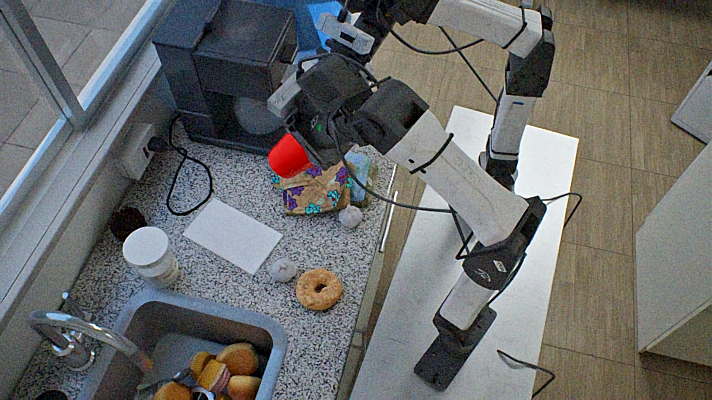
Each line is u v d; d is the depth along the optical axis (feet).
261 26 3.779
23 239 3.448
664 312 6.181
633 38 9.666
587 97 8.882
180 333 4.125
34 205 3.592
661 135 8.476
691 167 6.297
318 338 3.646
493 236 2.322
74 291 3.798
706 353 6.114
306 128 2.728
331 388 3.473
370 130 2.288
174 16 3.764
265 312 3.738
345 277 3.887
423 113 2.328
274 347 3.602
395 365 3.525
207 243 4.003
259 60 3.602
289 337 3.647
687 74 9.206
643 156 8.249
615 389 6.390
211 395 3.890
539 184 4.303
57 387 3.447
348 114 2.388
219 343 4.086
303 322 3.704
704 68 9.291
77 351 3.363
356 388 3.444
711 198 5.694
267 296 3.801
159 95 4.495
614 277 7.165
